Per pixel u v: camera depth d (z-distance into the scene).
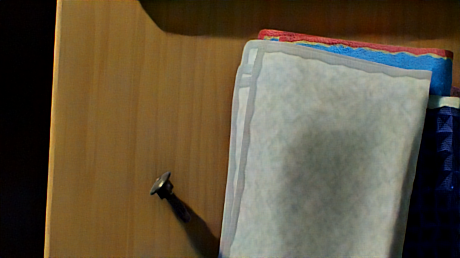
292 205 0.650
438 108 0.656
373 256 0.644
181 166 0.690
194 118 0.692
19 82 1.579
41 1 1.586
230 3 0.696
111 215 0.688
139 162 0.690
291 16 0.695
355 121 0.654
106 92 0.693
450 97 0.656
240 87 0.679
